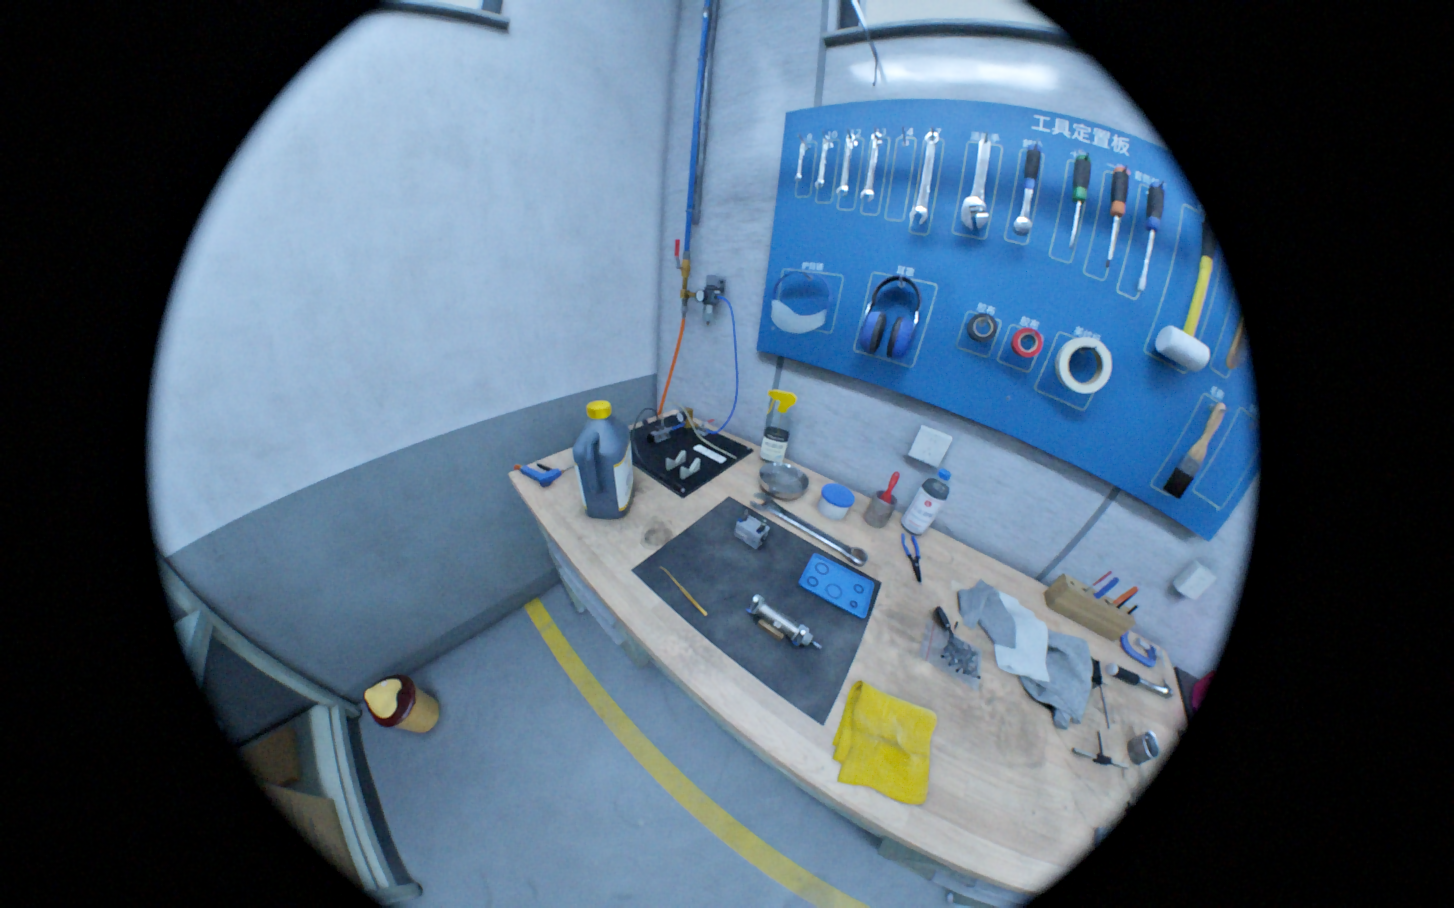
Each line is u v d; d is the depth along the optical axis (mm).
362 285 394
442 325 583
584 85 493
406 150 320
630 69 534
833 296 662
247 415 260
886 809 207
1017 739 235
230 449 235
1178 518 219
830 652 418
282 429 338
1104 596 350
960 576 550
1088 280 278
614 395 1152
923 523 641
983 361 486
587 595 722
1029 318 389
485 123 404
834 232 589
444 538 783
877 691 335
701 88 567
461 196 469
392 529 632
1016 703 285
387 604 653
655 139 741
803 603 504
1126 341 258
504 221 579
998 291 413
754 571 566
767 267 744
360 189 294
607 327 992
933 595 510
